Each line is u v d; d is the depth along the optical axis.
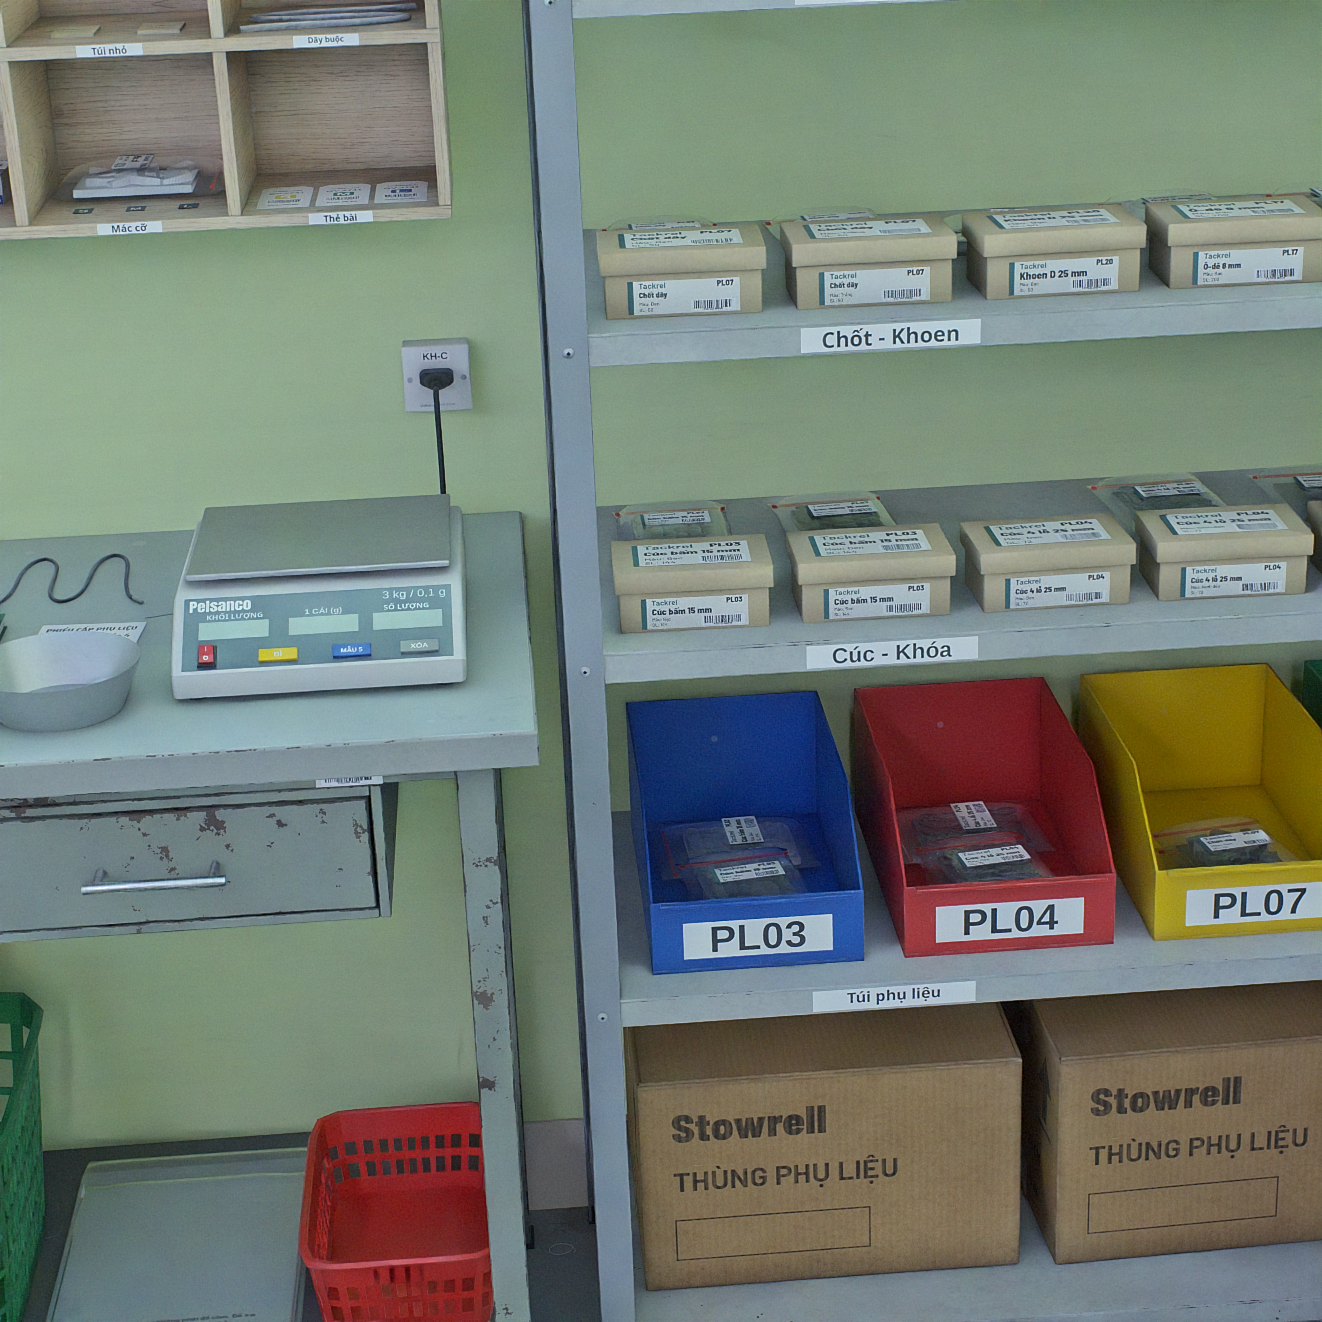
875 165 2.729
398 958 3.021
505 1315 2.511
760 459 2.836
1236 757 2.939
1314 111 2.743
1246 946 2.605
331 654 2.336
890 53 2.688
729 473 2.839
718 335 2.315
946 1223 2.778
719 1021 2.808
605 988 2.538
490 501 2.830
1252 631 2.456
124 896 2.326
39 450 2.773
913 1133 2.734
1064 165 2.744
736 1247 2.768
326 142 2.673
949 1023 2.787
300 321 2.743
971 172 2.739
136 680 2.396
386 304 2.744
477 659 2.414
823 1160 2.738
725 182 2.724
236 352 2.750
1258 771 2.947
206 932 2.991
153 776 2.240
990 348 2.810
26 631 2.527
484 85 2.669
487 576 2.627
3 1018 2.828
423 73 2.656
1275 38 2.712
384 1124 2.882
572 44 2.210
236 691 2.329
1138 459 2.868
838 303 2.359
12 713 2.279
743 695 2.868
